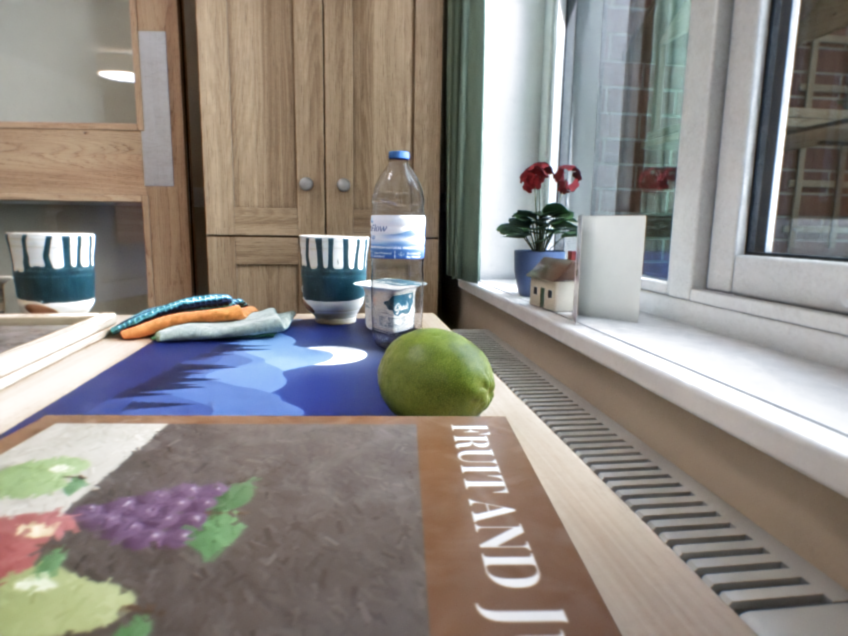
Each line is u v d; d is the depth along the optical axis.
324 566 0.132
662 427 0.589
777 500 0.433
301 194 1.441
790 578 0.386
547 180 1.358
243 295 1.469
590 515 0.227
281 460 0.190
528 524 0.152
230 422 0.226
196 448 0.199
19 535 0.143
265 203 1.440
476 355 0.298
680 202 0.809
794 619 0.344
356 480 0.176
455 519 0.154
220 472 0.181
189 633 0.110
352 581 0.127
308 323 0.649
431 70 1.436
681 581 0.185
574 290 0.850
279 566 0.132
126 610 0.116
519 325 1.068
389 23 1.411
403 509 0.159
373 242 0.507
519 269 1.070
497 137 1.375
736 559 0.406
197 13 1.341
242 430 0.217
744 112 0.707
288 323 0.589
